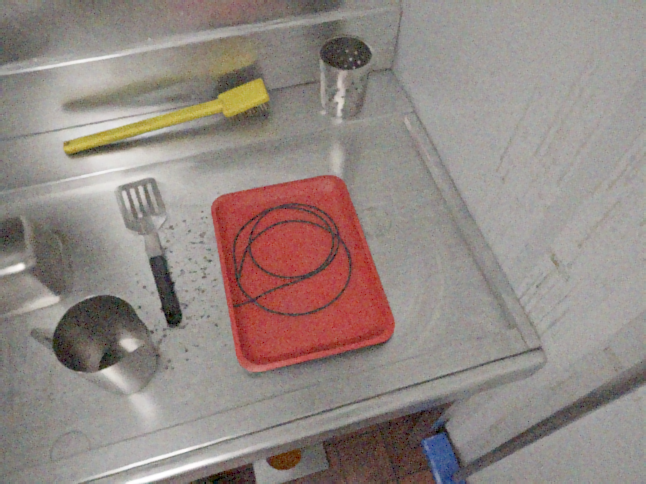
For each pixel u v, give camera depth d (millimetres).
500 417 1047
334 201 984
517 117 751
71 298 877
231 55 1016
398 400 772
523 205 789
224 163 1045
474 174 917
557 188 700
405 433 1611
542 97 686
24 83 940
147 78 1005
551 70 656
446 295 892
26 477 710
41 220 962
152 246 908
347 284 885
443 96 962
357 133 1096
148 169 1016
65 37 905
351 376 794
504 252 878
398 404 770
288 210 971
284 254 919
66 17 877
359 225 934
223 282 868
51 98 981
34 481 708
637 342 621
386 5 1041
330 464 1559
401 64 1119
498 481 1138
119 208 955
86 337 767
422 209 991
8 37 877
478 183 910
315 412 765
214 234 952
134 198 993
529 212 778
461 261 930
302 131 1056
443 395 784
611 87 568
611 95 570
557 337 783
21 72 920
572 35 606
